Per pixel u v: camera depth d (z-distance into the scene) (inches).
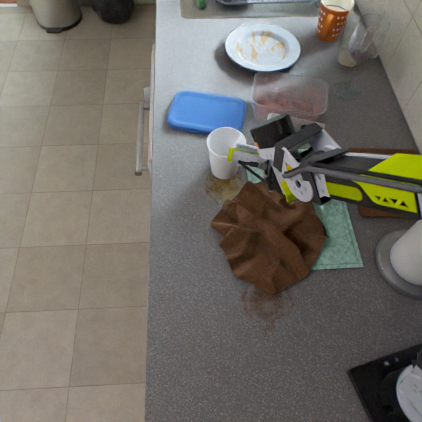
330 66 40.28
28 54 94.59
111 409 55.49
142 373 58.00
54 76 90.73
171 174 32.93
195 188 32.24
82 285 64.86
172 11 44.77
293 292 27.77
